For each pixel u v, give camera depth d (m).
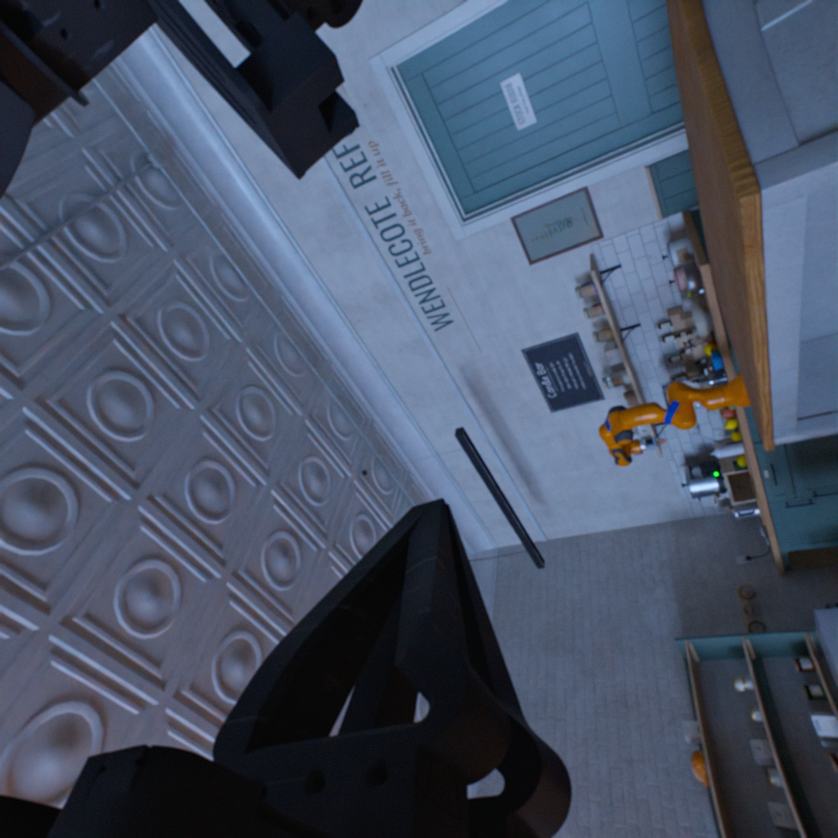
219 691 2.794
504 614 5.209
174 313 3.118
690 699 4.074
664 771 3.853
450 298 4.029
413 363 4.449
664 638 4.445
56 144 2.769
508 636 5.041
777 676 3.952
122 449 2.660
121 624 2.465
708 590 4.554
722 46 0.970
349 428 4.295
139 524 2.637
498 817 0.120
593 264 3.554
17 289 2.425
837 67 0.876
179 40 0.181
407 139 3.384
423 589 0.129
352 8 0.197
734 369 3.351
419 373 4.504
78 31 0.174
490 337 4.184
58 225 2.641
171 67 3.333
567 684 4.523
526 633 4.982
